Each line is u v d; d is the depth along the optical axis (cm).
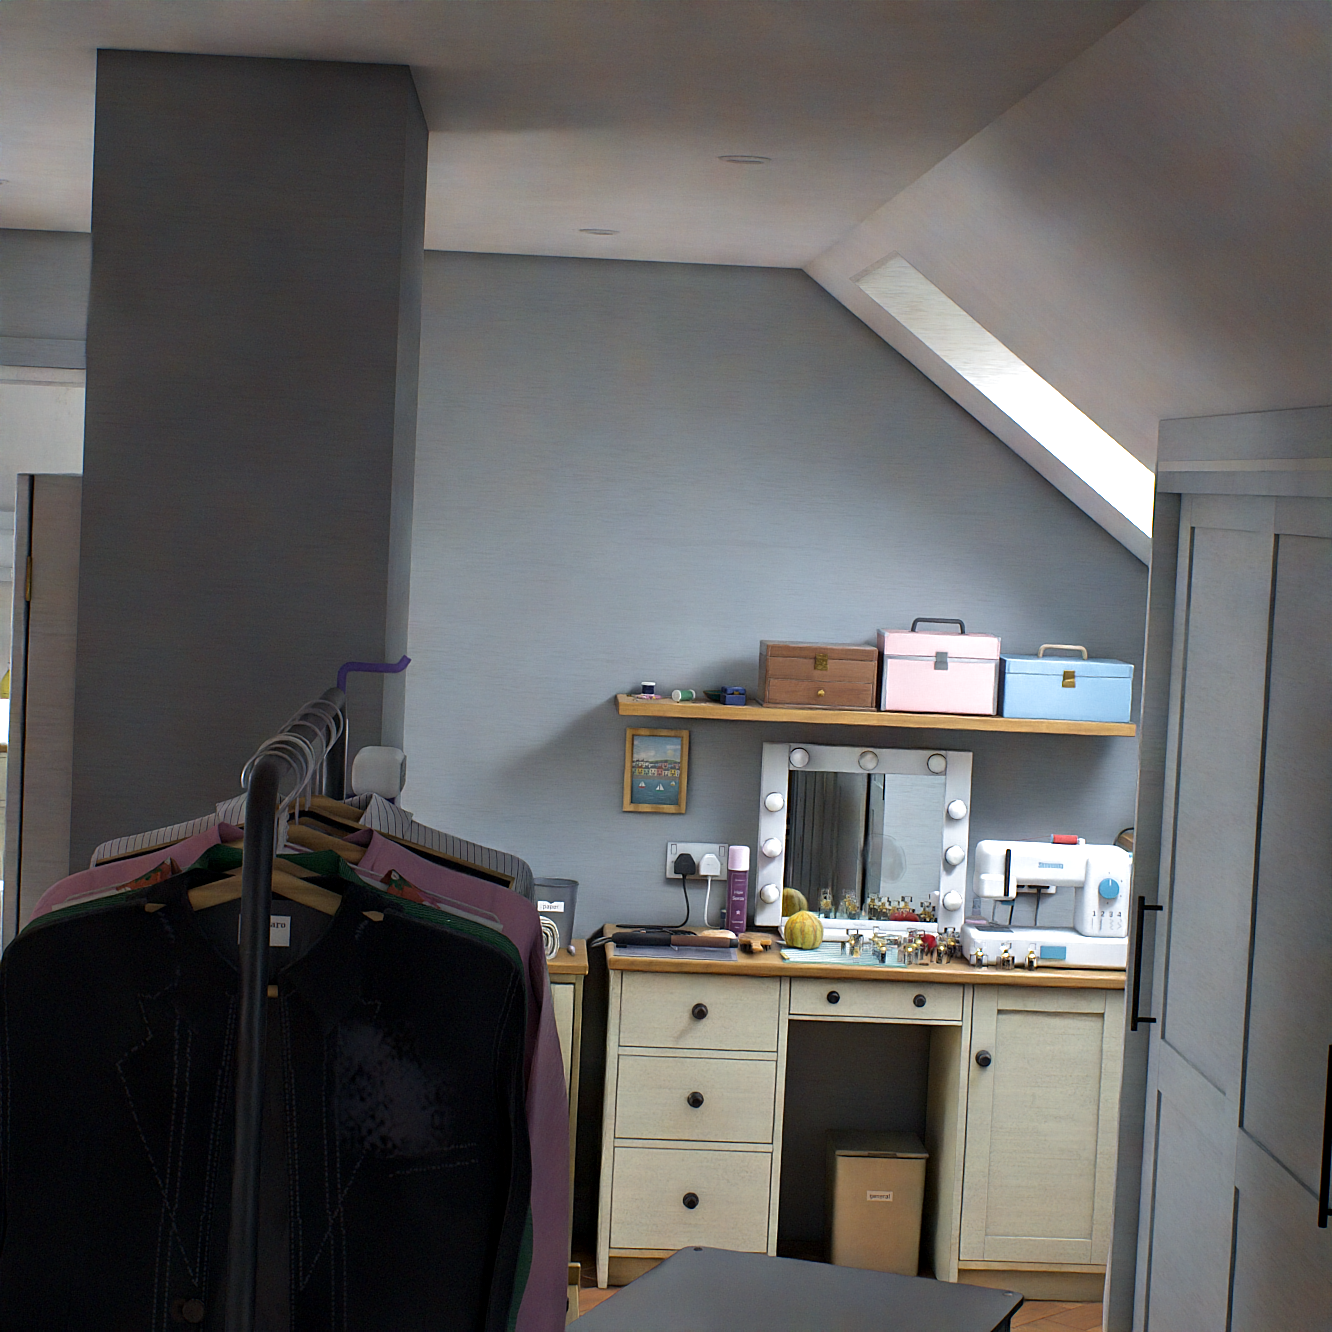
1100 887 658.0
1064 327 499.7
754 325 689.1
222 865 255.3
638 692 693.6
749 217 563.1
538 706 692.8
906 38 331.8
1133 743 699.7
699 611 693.0
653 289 687.5
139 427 374.4
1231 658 470.7
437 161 487.7
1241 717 462.4
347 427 375.6
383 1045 247.9
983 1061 651.0
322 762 378.3
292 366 374.8
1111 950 659.1
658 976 649.6
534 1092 273.9
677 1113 651.9
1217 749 477.4
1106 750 699.5
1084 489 660.6
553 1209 280.1
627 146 452.6
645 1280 345.4
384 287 374.6
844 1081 702.0
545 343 687.2
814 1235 704.2
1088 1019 655.4
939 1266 671.4
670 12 321.2
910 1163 673.3
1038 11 309.1
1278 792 425.3
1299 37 274.7
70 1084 248.0
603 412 688.9
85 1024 247.8
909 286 642.9
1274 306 375.0
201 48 366.7
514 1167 249.4
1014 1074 655.5
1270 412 432.6
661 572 692.0
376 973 248.1
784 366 690.1
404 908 255.1
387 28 342.7
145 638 376.3
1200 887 485.0
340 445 375.7
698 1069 651.4
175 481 375.1
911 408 692.0
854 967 649.9
